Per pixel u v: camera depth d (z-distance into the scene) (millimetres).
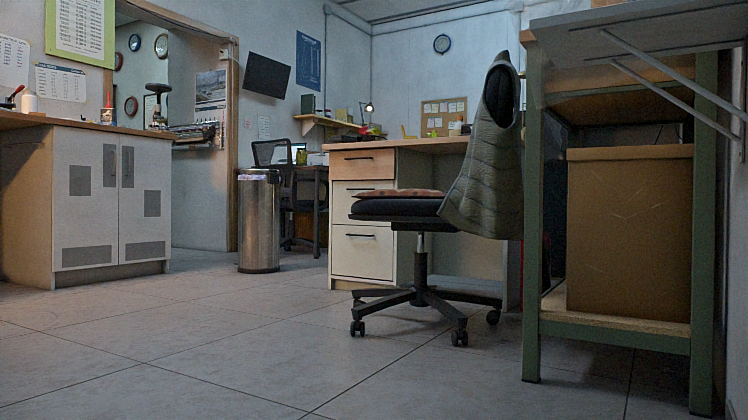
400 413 1067
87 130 2556
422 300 1799
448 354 1482
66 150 2467
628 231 1204
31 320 1835
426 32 5857
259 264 3037
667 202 1164
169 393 1163
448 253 2654
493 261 2525
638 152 1190
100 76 3236
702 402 1064
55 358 1406
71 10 3055
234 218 4267
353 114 5918
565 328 1215
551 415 1066
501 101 1557
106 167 2647
